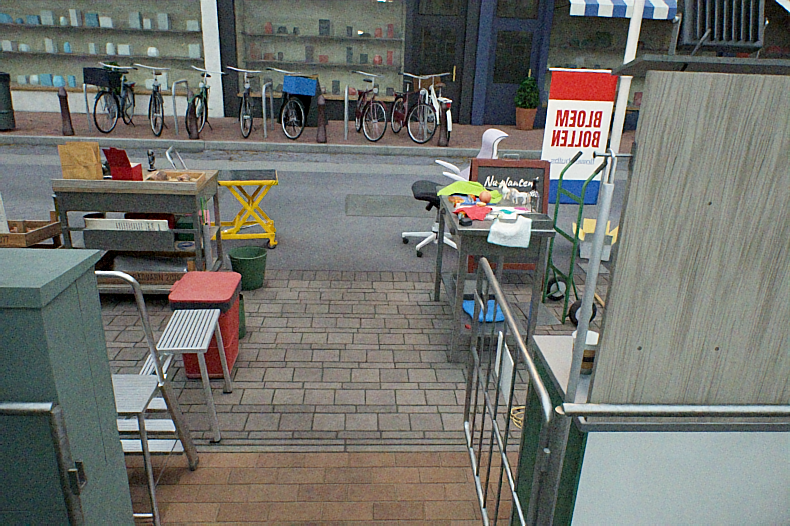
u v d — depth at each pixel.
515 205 3.718
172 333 2.732
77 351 1.528
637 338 1.455
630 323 1.438
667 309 1.429
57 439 1.359
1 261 1.494
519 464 1.730
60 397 1.445
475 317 2.543
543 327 4.040
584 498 1.632
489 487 2.573
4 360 1.391
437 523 2.370
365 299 4.367
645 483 1.623
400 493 2.518
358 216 6.360
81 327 1.548
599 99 4.610
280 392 3.192
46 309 1.373
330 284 4.613
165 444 2.556
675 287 1.409
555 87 4.560
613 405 1.415
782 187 1.331
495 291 2.104
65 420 1.472
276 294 4.398
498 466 2.704
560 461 1.462
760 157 1.303
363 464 2.679
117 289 3.995
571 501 1.633
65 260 1.520
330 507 2.429
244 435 2.840
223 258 5.036
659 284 1.404
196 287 3.166
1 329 1.362
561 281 4.404
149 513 2.216
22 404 1.332
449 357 3.613
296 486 2.533
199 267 3.966
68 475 1.399
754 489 1.650
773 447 1.599
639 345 1.462
